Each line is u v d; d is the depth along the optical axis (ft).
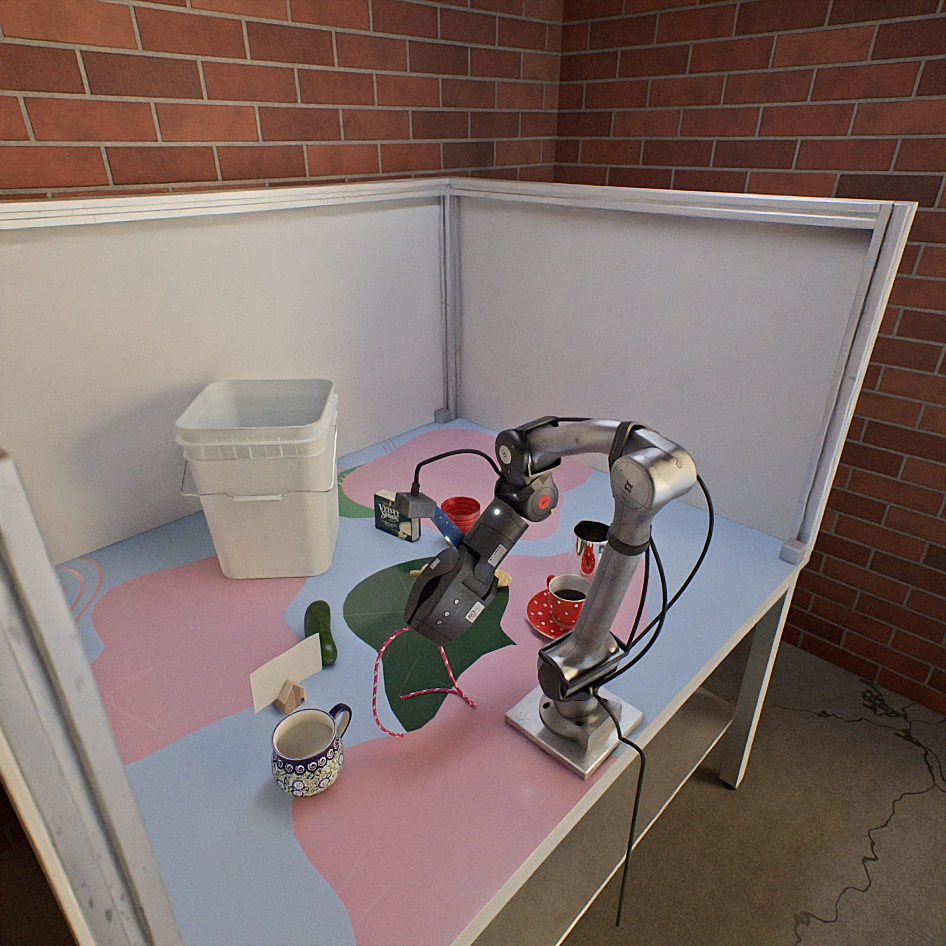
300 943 2.460
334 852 2.754
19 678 1.013
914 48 5.005
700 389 4.855
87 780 1.187
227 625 3.988
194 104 4.535
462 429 6.566
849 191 5.553
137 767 3.123
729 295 4.481
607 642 3.136
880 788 5.797
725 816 5.542
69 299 4.083
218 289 4.708
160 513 4.947
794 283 4.179
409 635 3.902
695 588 4.301
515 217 5.495
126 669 3.676
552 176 7.374
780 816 5.550
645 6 6.164
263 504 4.091
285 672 3.349
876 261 3.754
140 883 1.312
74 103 4.069
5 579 0.980
